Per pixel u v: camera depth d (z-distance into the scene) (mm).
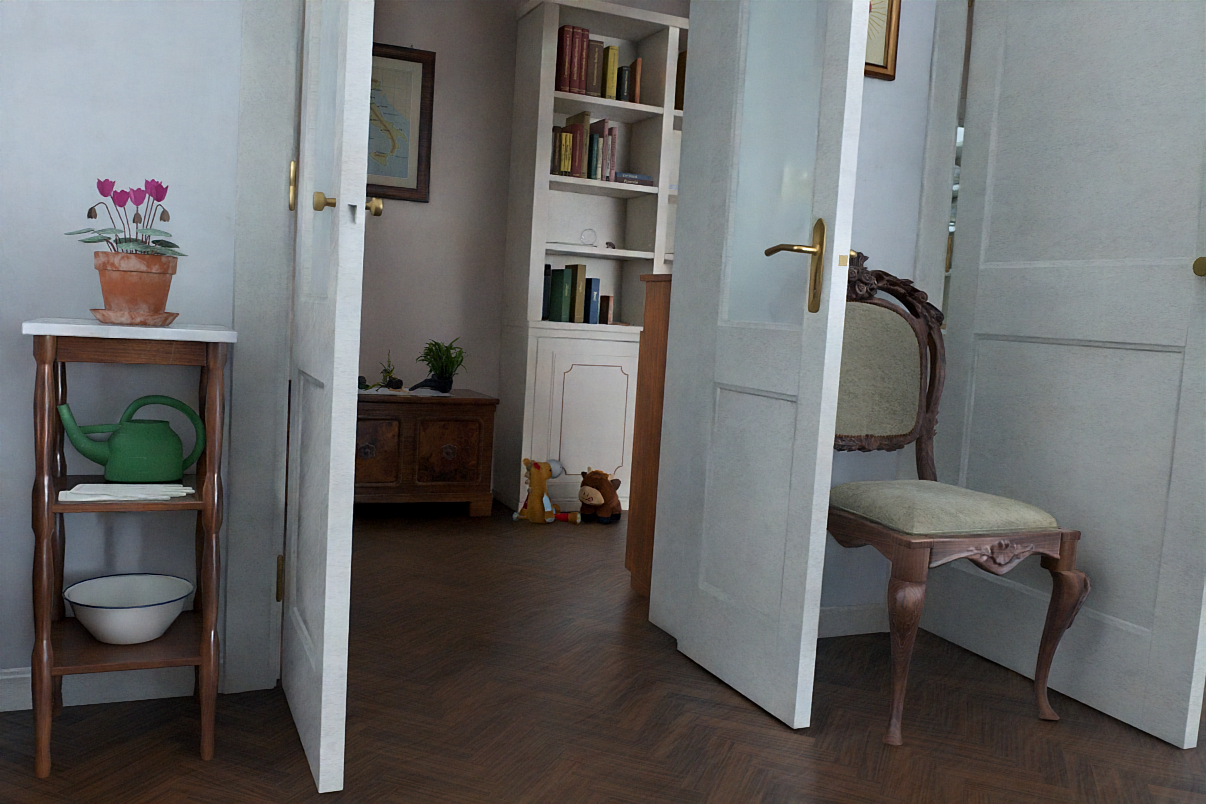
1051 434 2522
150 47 1991
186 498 1825
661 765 1959
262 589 2186
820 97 2114
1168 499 2241
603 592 3152
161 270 1822
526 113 4307
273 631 2205
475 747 1988
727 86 2450
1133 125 2314
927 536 2106
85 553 2044
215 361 1782
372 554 3441
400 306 4360
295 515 2100
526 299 4262
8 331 1945
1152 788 1974
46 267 1959
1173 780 2016
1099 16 2407
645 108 4372
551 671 2434
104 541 2056
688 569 2582
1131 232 2315
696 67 2696
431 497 4048
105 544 2058
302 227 2052
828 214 2077
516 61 4439
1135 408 2296
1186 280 2178
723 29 2471
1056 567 2254
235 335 1778
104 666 1768
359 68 1640
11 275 1936
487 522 4064
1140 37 2300
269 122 2086
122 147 1991
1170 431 2219
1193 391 2157
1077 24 2468
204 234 2071
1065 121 2499
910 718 2271
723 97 2466
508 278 4479
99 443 1929
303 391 2043
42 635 1720
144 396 1960
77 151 1959
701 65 2671
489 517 4163
